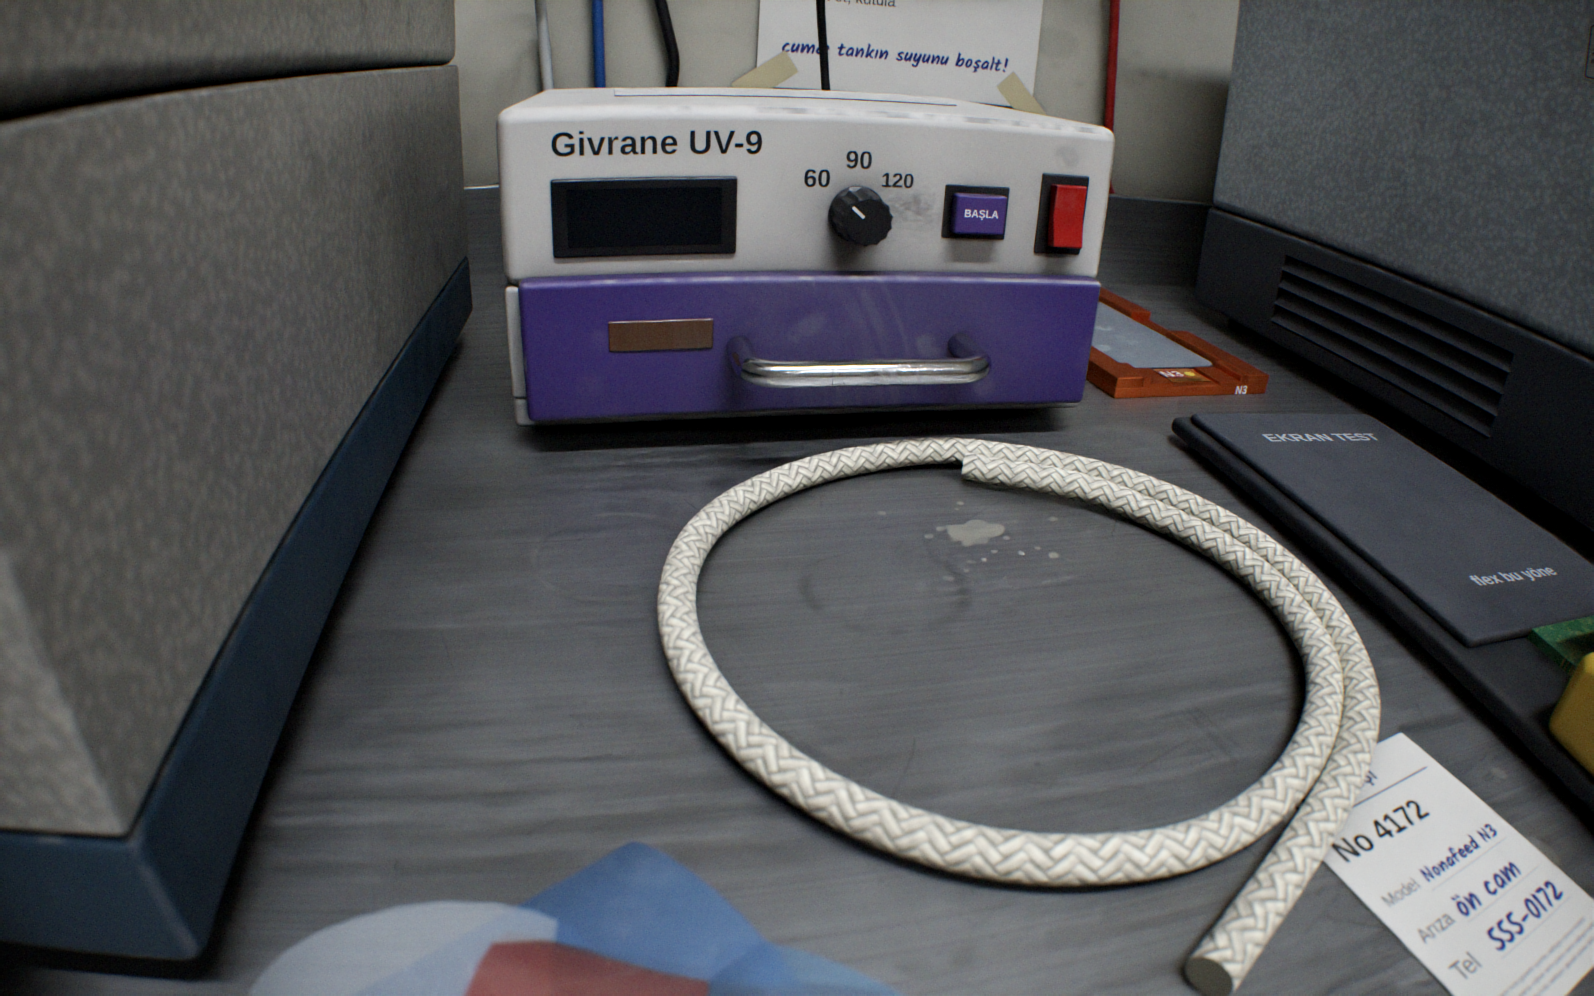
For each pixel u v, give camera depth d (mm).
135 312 128
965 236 354
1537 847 173
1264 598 270
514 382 348
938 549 301
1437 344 391
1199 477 361
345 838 177
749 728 201
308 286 218
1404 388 412
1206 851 173
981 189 346
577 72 568
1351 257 443
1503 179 331
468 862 175
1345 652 234
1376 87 401
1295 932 161
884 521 317
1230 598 278
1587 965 139
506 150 307
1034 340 366
